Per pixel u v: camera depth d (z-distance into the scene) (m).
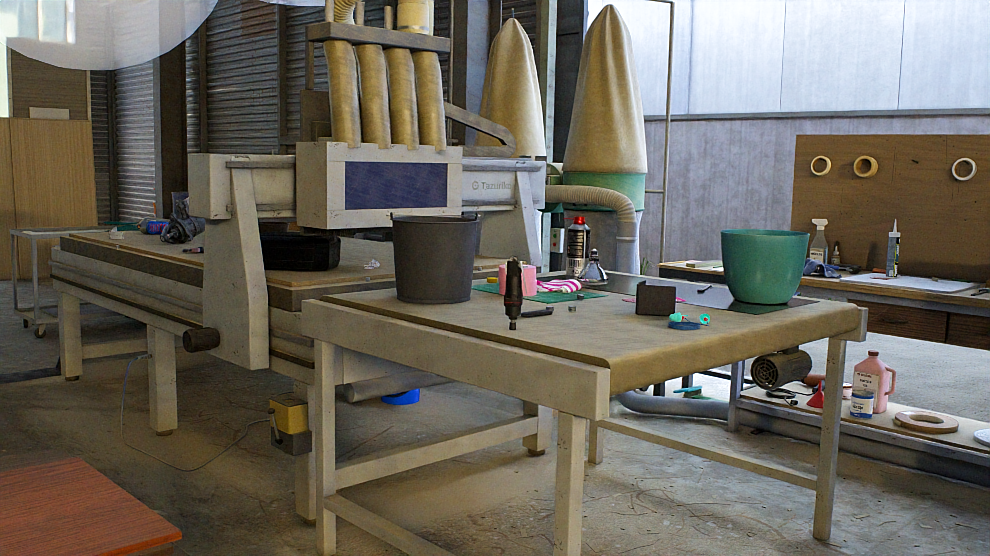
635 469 3.915
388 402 4.884
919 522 3.360
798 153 4.696
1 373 5.325
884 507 3.510
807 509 3.481
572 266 3.587
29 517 1.878
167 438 4.183
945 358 6.380
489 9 6.076
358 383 3.416
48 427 4.296
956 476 3.776
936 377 5.777
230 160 3.182
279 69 8.573
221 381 5.285
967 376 5.820
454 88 5.971
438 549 2.563
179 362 5.744
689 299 3.020
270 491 3.554
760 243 2.866
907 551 3.099
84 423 4.377
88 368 5.512
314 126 3.328
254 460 3.915
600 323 2.540
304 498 3.212
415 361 2.515
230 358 3.297
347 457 3.989
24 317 6.485
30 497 1.989
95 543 1.764
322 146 3.181
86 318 6.543
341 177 3.218
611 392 2.084
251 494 3.516
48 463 2.215
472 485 3.677
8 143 9.255
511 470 3.868
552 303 2.885
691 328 2.464
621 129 4.882
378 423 4.519
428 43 3.478
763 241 2.861
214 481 3.646
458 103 5.953
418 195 3.612
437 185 3.544
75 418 4.455
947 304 3.673
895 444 3.879
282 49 8.568
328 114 3.397
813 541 3.178
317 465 2.954
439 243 2.776
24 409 4.587
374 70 3.317
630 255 4.651
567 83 6.174
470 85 6.033
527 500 3.527
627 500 3.548
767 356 2.977
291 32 8.507
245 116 9.346
